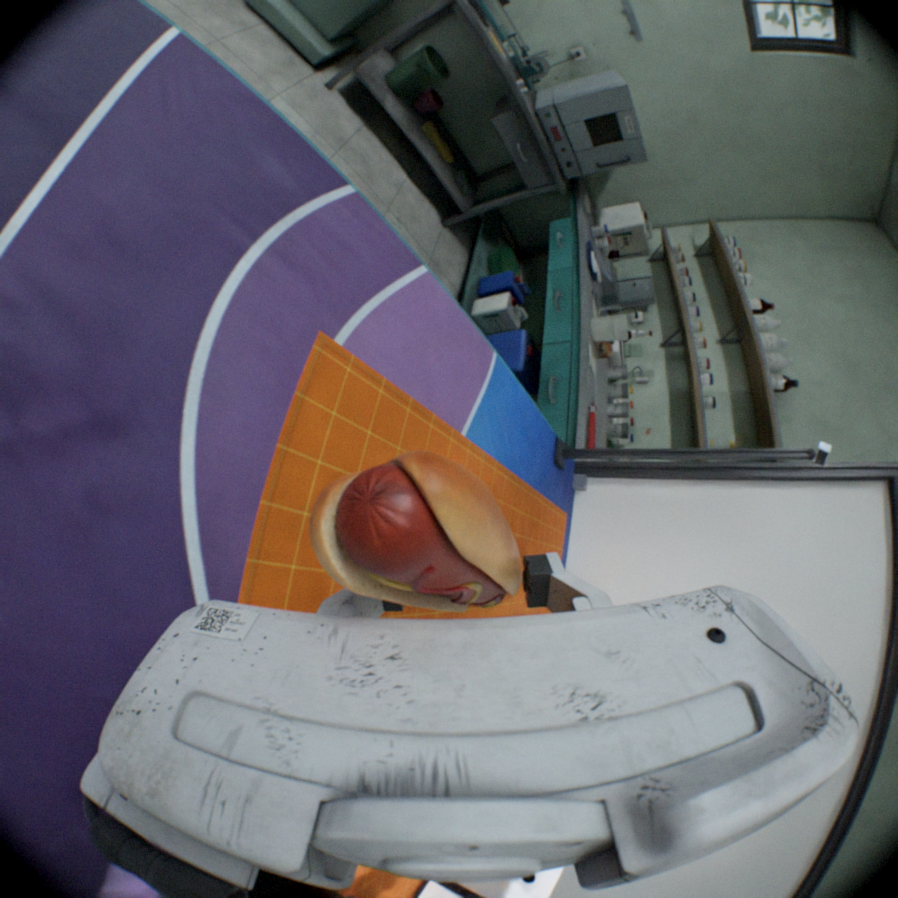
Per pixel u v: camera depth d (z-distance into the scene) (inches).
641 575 30.13
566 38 35.09
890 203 26.32
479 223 89.40
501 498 20.38
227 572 7.17
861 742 9.79
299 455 9.15
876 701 10.69
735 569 25.02
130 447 5.30
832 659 15.81
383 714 2.40
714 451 22.88
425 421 14.13
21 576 2.96
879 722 9.03
